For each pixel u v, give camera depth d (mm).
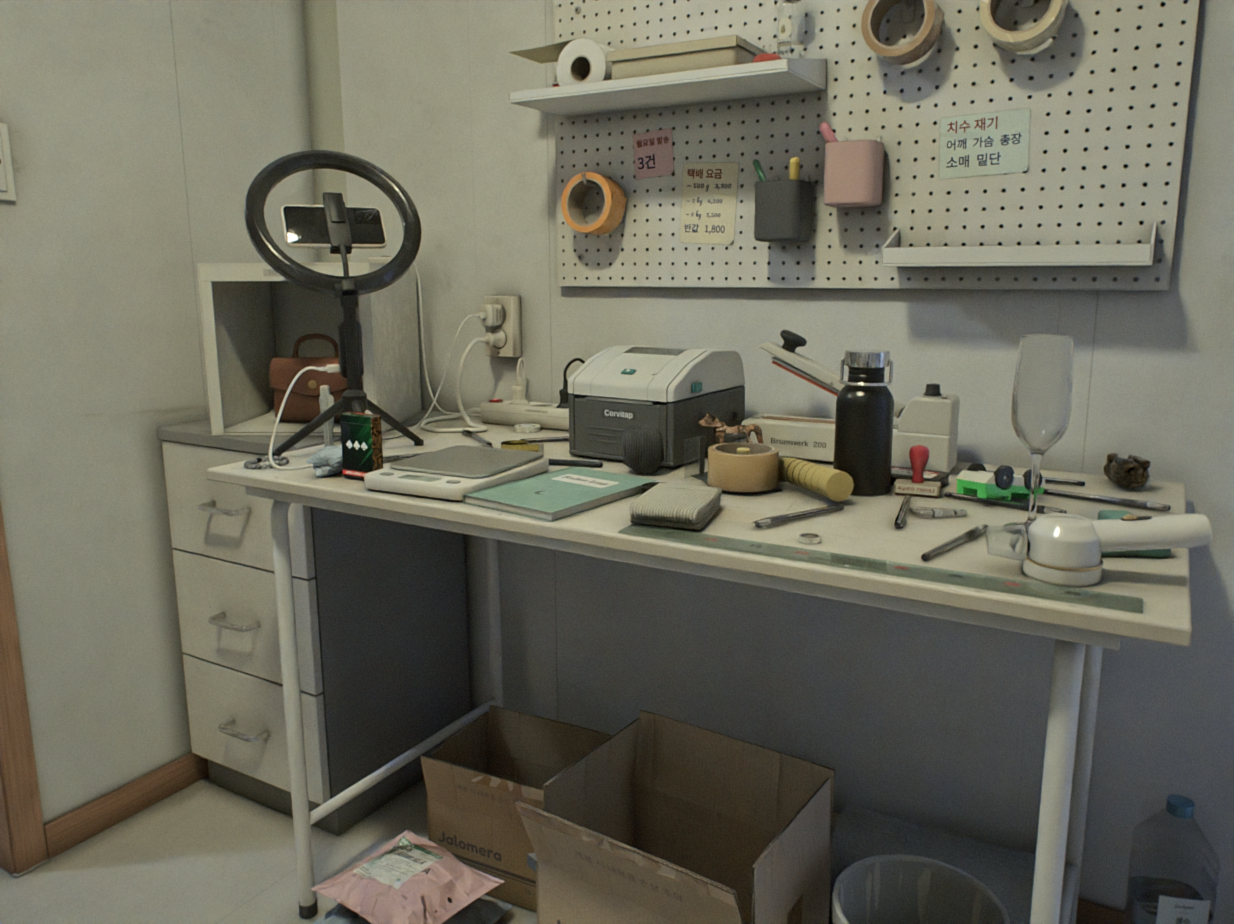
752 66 1302
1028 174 1297
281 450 1441
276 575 1389
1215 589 1281
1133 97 1220
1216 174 1204
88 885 1577
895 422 1467
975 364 1392
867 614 1542
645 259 1621
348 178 1969
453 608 1931
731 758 1405
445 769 1523
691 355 1405
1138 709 1356
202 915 1503
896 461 1332
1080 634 819
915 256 1310
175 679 1841
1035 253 1232
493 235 1802
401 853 1478
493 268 1815
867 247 1425
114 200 1649
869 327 1463
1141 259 1172
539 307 1775
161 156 1717
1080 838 1350
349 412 1294
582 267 1689
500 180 1773
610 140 1618
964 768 1501
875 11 1316
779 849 1167
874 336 1462
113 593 1714
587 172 1589
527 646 1928
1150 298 1264
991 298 1366
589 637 1843
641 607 1768
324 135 1984
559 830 1221
